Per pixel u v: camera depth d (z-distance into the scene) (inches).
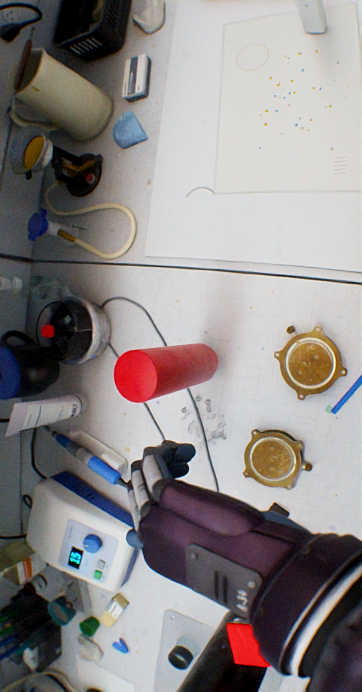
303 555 5.10
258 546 5.72
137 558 24.61
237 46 19.52
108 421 25.27
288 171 18.67
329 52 16.97
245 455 19.96
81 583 26.69
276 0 18.07
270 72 18.70
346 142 17.07
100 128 24.44
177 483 6.96
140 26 22.48
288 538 5.65
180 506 6.61
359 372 17.59
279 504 19.70
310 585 4.54
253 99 19.32
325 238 17.97
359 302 17.49
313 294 18.61
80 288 26.09
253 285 20.16
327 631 4.15
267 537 5.74
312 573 4.67
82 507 23.31
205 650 17.58
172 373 14.85
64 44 22.39
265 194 19.37
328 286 18.22
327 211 17.83
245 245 20.06
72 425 26.93
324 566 4.70
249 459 19.95
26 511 30.28
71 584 26.93
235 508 6.28
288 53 18.09
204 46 20.58
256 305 20.12
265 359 19.98
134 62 22.40
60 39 23.30
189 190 21.55
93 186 24.96
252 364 20.34
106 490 25.64
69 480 25.72
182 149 21.66
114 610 24.80
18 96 19.71
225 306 20.99
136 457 24.26
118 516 23.57
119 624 25.84
